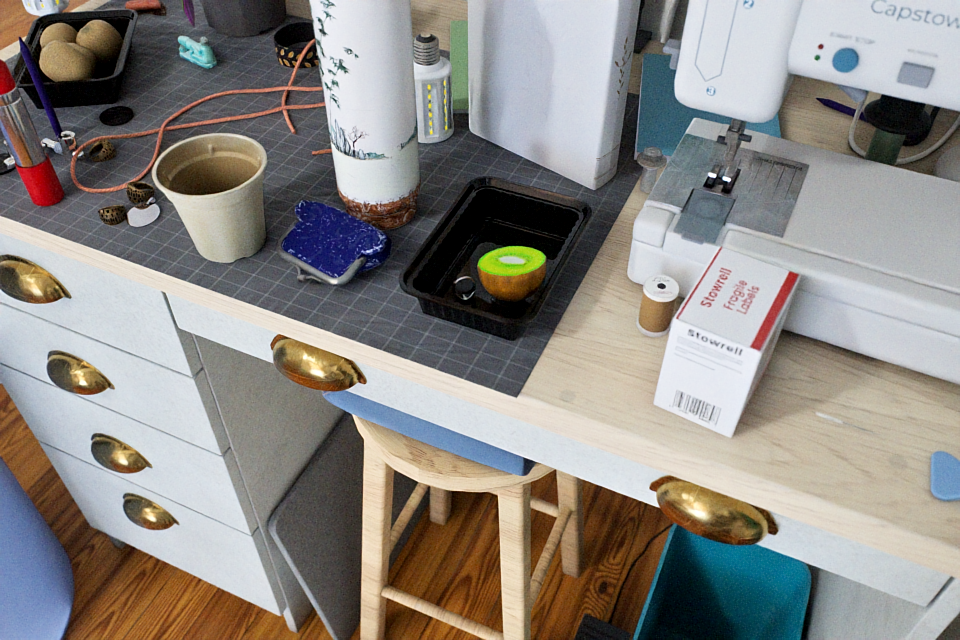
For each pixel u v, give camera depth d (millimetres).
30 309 966
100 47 959
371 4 620
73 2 3034
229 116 916
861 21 551
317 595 1281
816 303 650
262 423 1073
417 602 1235
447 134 880
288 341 765
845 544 635
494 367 662
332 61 658
